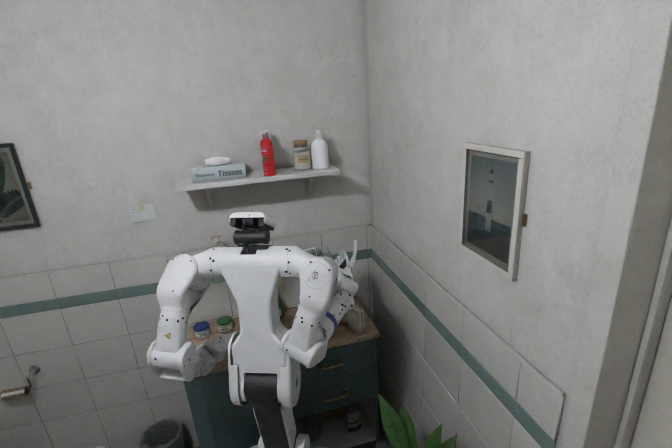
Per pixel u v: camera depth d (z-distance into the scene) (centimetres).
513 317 92.9
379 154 170.2
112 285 170.6
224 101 160.6
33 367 171.4
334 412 212.6
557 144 72.4
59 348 172.9
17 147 145.8
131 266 170.3
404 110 137.9
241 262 115.3
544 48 72.1
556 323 79.1
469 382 116.8
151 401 193.6
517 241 86.1
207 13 149.1
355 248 161.5
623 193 58.8
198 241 175.9
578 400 73.4
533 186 80.2
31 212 152.5
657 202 58.3
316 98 170.3
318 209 186.7
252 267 115.0
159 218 168.1
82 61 143.0
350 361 174.1
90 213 160.0
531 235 82.9
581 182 68.3
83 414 185.9
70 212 157.8
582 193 68.4
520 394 92.7
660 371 68.3
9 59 136.9
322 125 174.7
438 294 129.6
